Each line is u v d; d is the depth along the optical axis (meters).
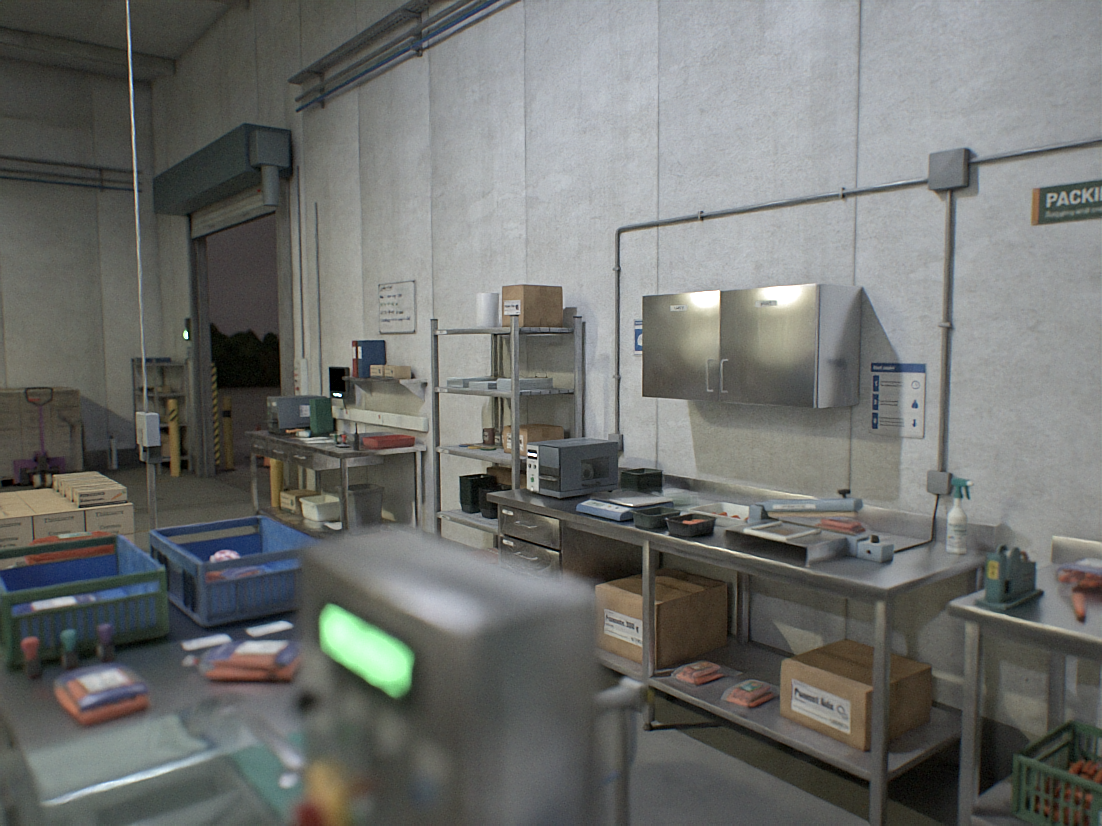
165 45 10.607
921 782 3.285
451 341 6.198
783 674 3.302
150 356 12.303
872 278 3.570
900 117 3.435
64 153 11.482
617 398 4.819
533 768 0.669
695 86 4.264
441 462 6.405
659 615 3.789
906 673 3.175
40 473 10.234
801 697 3.235
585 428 5.076
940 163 3.268
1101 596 2.639
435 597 0.698
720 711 3.394
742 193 4.073
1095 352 2.934
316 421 7.384
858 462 3.670
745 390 3.721
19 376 11.319
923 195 3.379
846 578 2.858
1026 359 3.111
